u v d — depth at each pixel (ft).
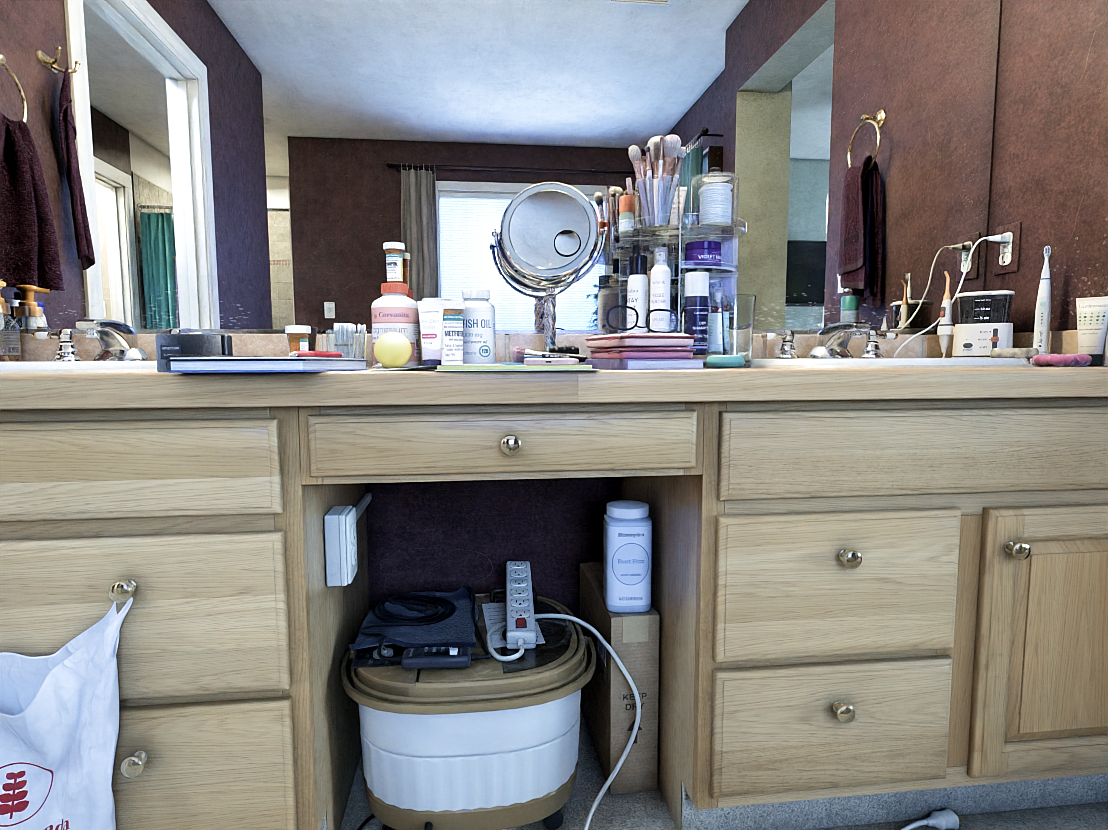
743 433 3.224
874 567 3.379
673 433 3.181
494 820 3.530
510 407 3.136
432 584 5.039
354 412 3.050
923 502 3.446
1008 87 5.086
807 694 3.402
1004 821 3.850
